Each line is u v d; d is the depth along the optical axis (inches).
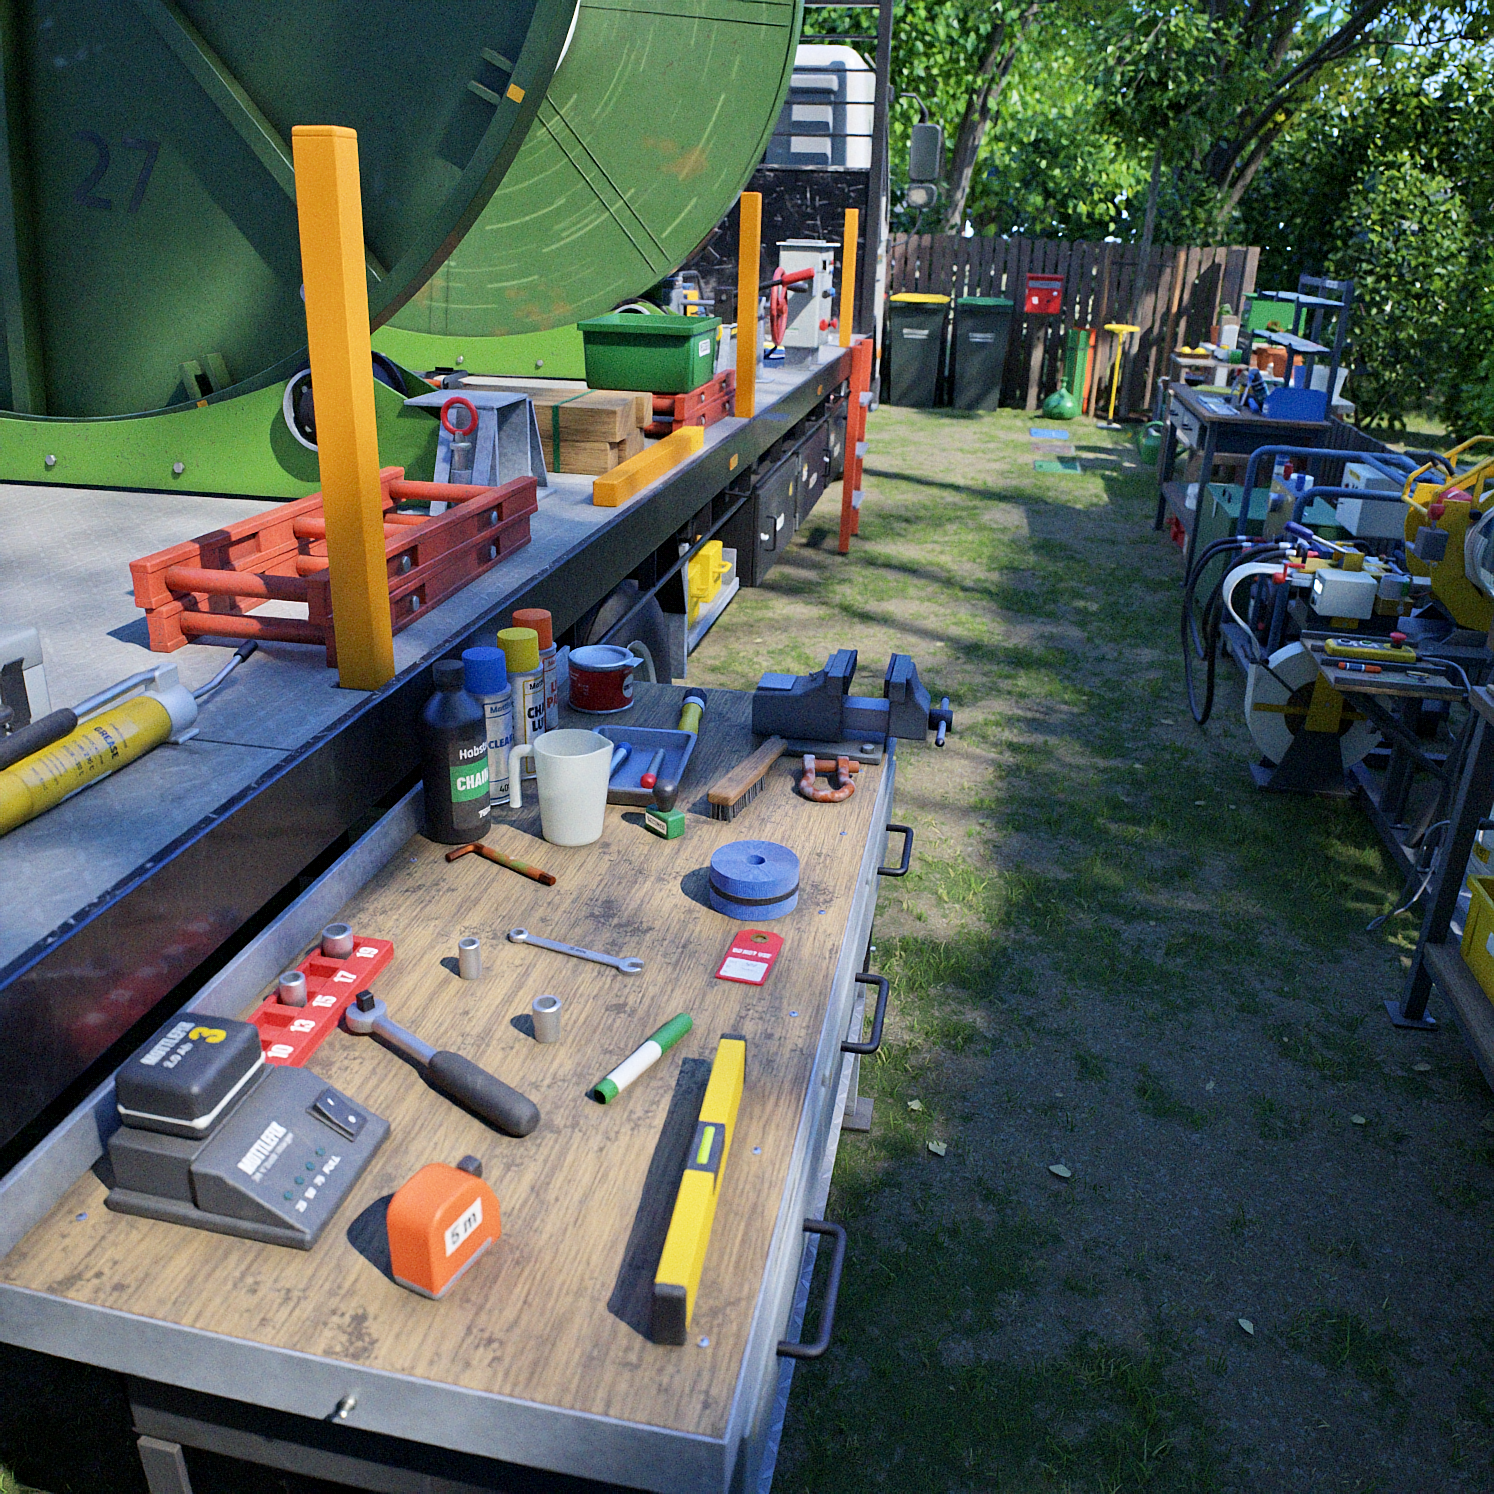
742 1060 42.55
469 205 86.16
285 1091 39.03
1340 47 449.04
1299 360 301.02
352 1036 45.52
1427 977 100.42
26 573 75.85
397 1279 34.65
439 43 84.90
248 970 46.84
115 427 96.16
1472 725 121.98
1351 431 234.01
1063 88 538.16
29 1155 36.11
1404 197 400.44
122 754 48.65
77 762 46.38
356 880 54.98
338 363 53.13
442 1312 34.04
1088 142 412.02
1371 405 421.52
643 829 61.85
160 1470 38.24
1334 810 139.92
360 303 53.23
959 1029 99.83
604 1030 46.42
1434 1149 87.19
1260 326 327.69
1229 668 183.96
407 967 49.85
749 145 157.83
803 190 254.44
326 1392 32.88
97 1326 33.85
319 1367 32.54
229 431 94.41
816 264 186.35
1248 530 191.29
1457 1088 93.73
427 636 66.46
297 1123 38.34
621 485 97.98
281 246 92.40
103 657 61.95
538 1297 34.67
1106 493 308.67
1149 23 380.31
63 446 97.67
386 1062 44.19
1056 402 427.20
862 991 85.20
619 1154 40.23
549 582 77.74
